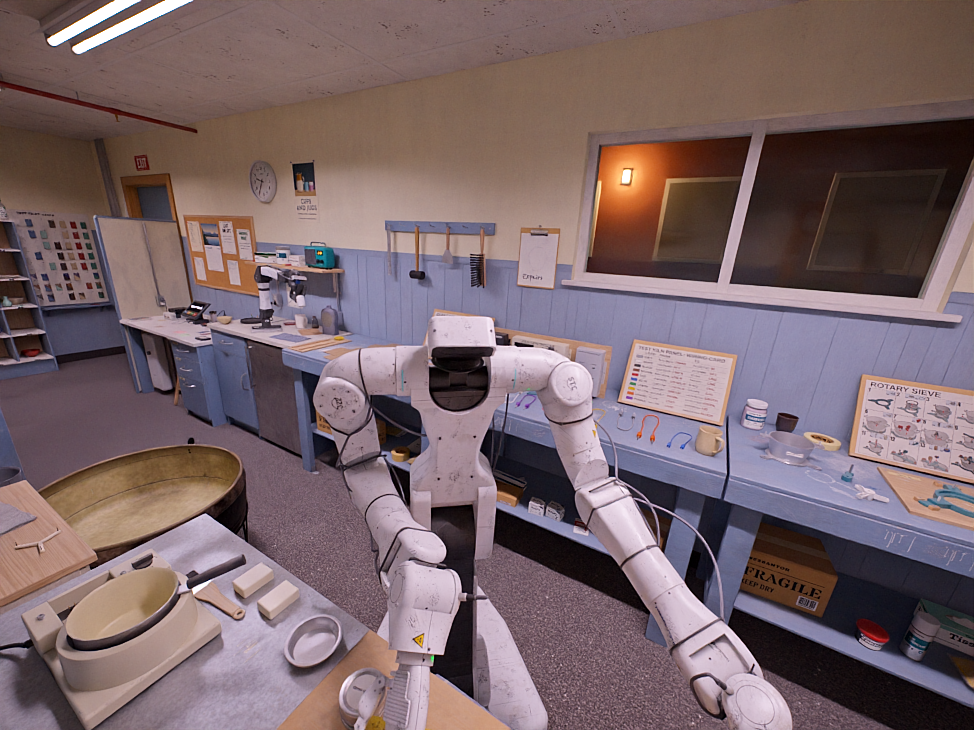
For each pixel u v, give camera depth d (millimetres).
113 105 3089
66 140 4376
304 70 2224
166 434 3196
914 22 1302
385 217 2617
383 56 2000
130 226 3654
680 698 1493
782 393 1730
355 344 2730
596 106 1827
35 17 1821
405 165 2437
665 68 1662
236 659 704
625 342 2019
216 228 3630
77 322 4733
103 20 1711
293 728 610
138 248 3734
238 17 1714
